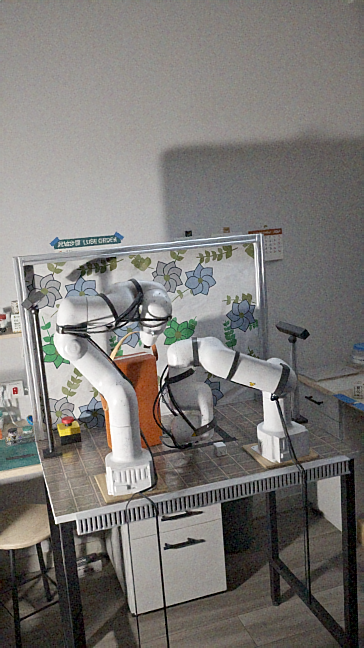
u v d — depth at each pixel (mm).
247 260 2244
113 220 2722
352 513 1835
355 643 1917
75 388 2120
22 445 2408
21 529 2323
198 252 2181
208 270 2203
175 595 2482
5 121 2522
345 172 3043
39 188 2604
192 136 2774
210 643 2293
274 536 2417
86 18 2557
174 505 1604
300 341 3112
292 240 3010
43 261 1992
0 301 2626
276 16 2809
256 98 2840
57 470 1823
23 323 2003
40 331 2053
